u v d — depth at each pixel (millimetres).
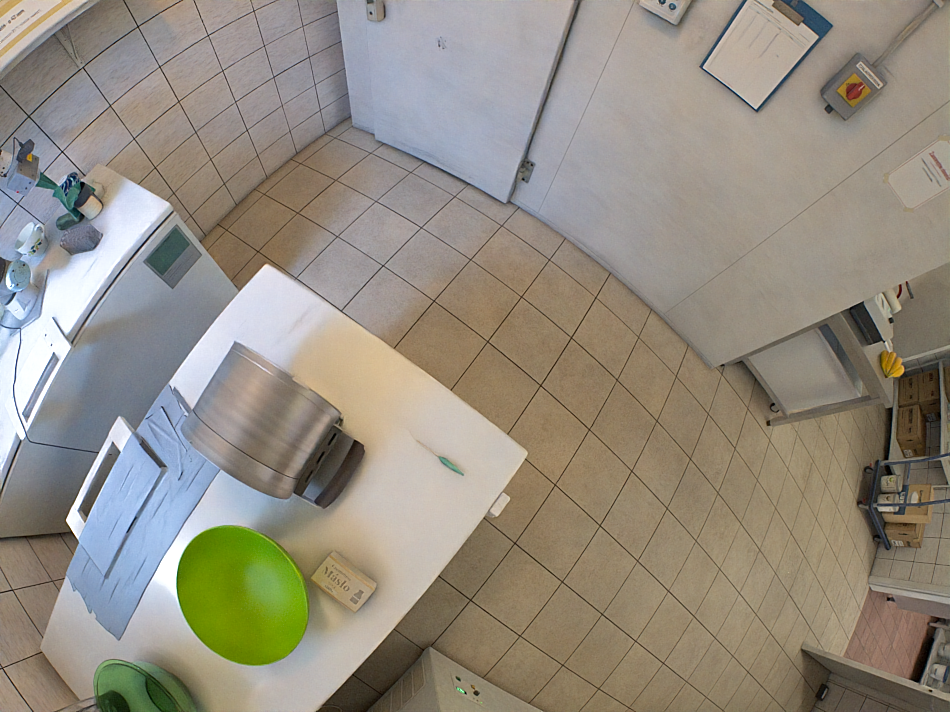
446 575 1485
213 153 1312
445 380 1587
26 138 532
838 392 998
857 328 726
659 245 1277
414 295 1638
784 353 1201
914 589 912
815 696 1263
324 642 641
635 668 1404
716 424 1564
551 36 693
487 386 1584
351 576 620
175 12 582
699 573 1462
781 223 704
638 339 1617
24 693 475
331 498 641
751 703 1317
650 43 542
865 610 1340
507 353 1602
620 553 1487
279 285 731
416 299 1635
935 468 1029
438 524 670
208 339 717
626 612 1448
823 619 1367
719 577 1454
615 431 1558
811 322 852
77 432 968
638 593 1459
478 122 1276
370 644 641
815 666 1312
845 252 548
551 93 965
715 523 1494
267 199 1727
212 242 1694
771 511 1493
